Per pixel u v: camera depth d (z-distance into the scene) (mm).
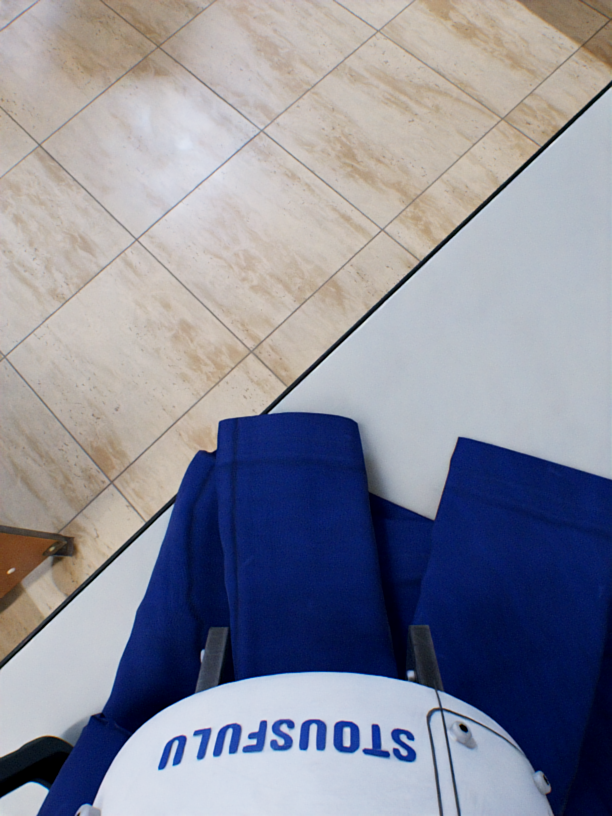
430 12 1377
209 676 117
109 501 1150
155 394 1197
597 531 196
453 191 1251
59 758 192
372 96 1331
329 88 1347
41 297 1279
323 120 1327
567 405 213
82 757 160
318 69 1364
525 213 234
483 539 195
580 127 241
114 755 159
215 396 1185
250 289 1237
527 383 217
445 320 226
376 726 88
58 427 1199
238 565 191
